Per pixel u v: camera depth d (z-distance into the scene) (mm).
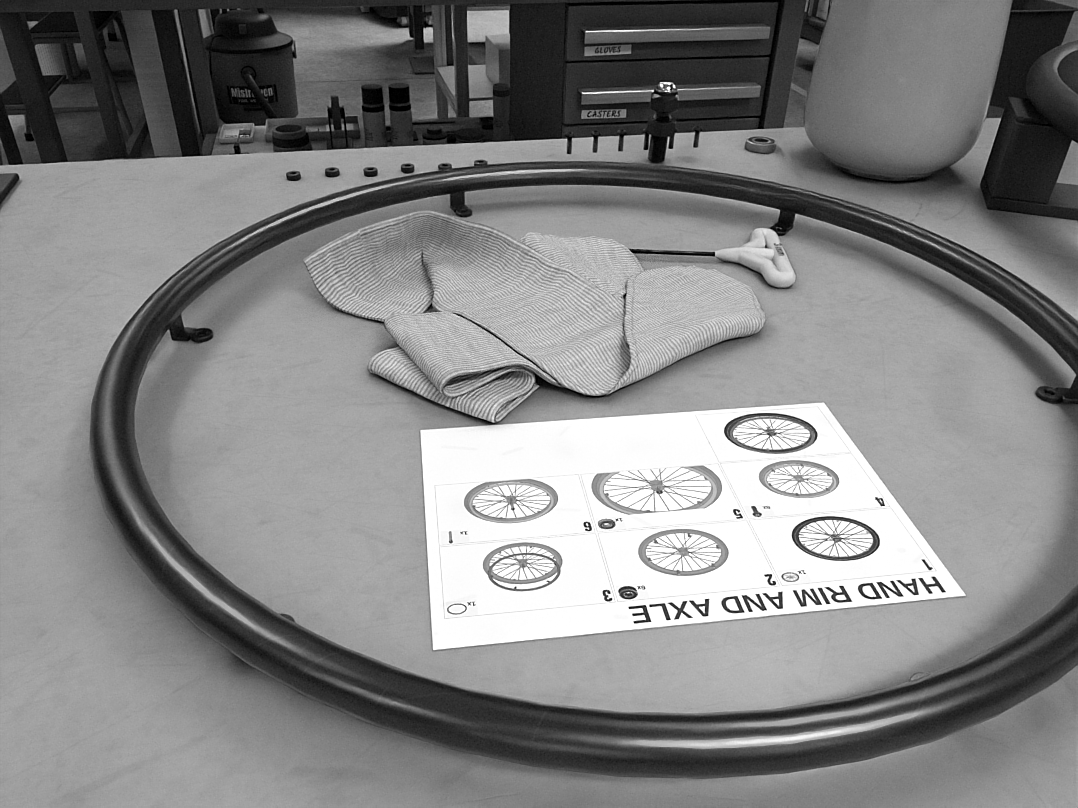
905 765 289
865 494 403
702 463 420
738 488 405
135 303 543
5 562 357
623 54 1803
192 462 413
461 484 403
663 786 281
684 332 495
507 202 696
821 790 281
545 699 307
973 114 704
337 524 380
